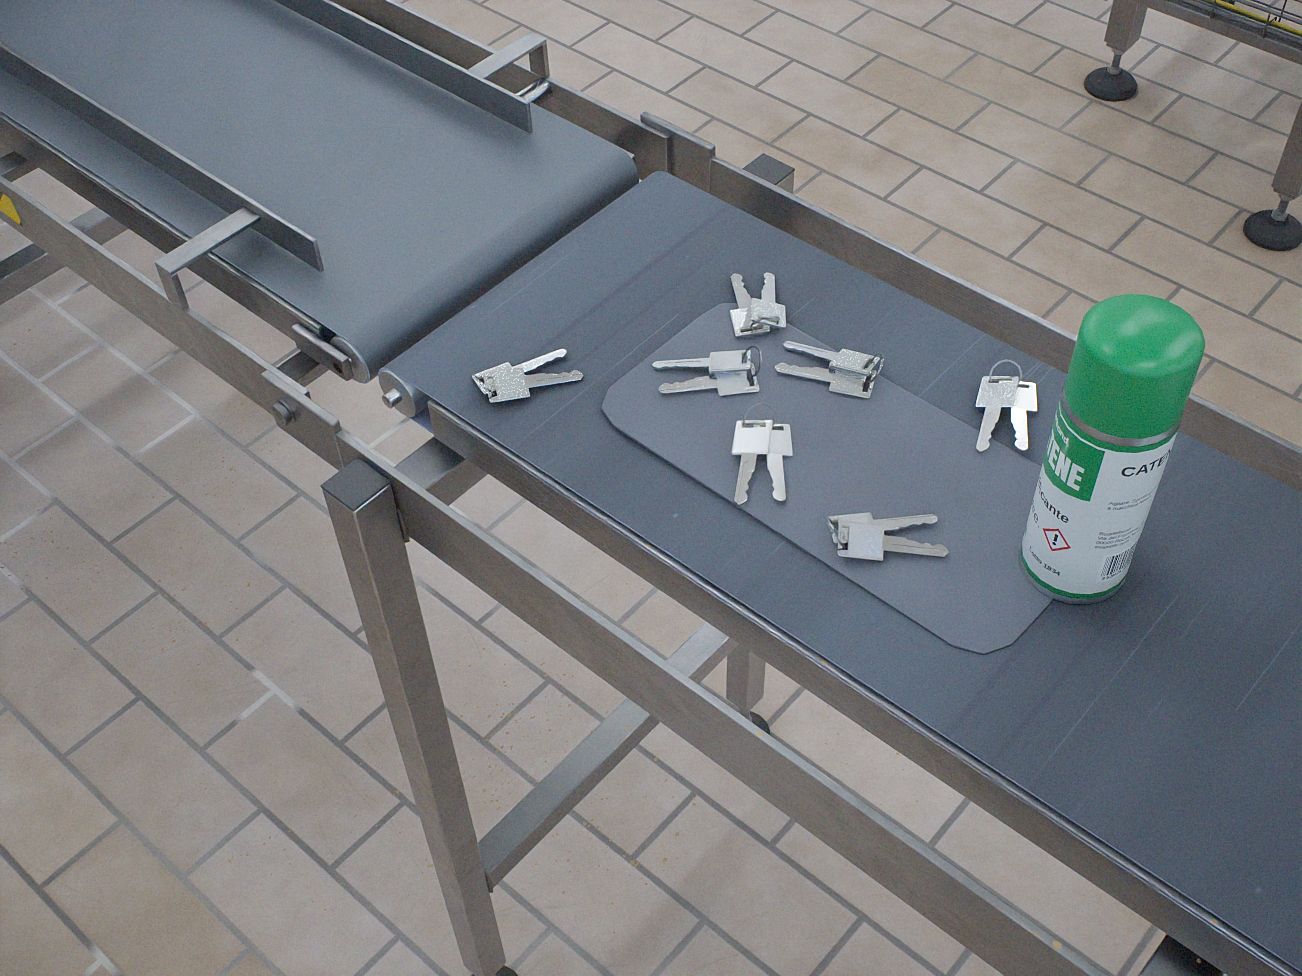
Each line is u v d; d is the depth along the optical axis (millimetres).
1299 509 939
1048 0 3033
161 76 1309
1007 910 788
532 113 1254
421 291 1108
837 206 2610
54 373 2384
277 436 2278
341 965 1716
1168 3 2455
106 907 1772
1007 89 2830
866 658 875
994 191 2626
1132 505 827
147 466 2244
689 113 2807
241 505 2187
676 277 1109
